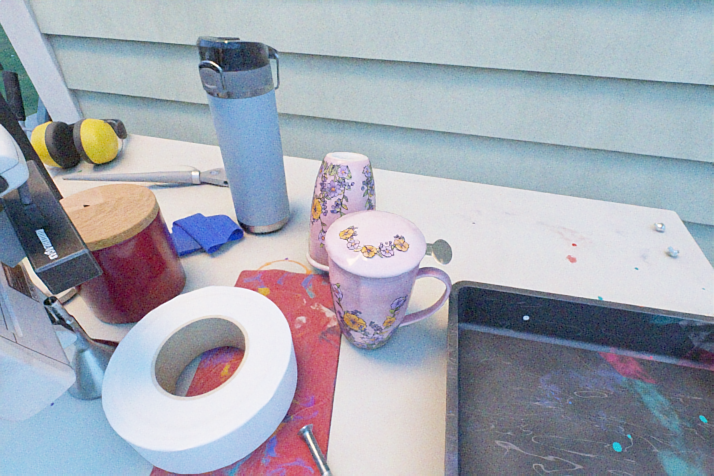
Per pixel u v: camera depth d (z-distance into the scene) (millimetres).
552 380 364
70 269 234
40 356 228
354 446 319
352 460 311
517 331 404
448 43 592
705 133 573
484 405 344
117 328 414
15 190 265
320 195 426
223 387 301
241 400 292
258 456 311
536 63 574
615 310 365
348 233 319
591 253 516
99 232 351
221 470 302
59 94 868
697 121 567
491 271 487
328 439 323
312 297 447
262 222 524
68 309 435
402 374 372
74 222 364
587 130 614
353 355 389
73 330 319
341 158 426
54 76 840
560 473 300
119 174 616
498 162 694
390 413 342
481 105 639
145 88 804
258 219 520
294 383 347
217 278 475
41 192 266
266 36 664
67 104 881
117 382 303
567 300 371
